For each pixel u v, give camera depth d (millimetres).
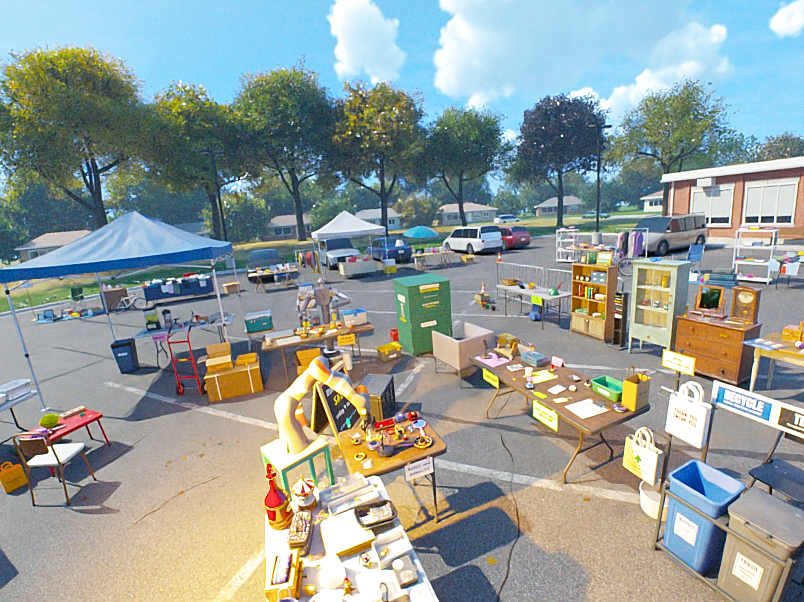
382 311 9655
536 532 2527
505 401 4462
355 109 30615
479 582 2191
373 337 7489
